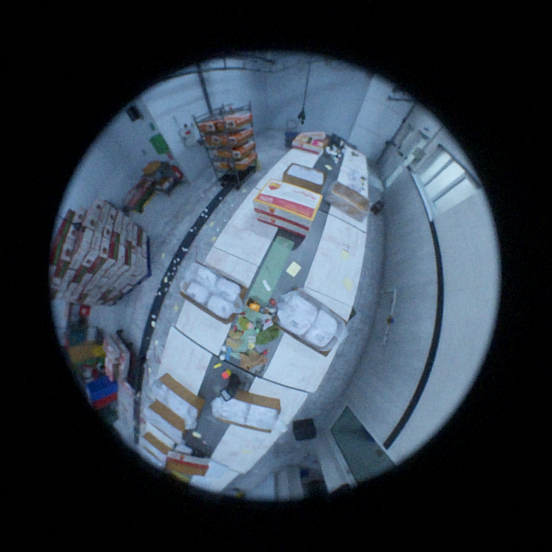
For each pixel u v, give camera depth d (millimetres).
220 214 2354
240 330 1077
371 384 1195
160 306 1886
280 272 1209
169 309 1883
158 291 1951
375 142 2529
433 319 791
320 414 1472
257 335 1061
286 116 3010
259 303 1139
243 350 1033
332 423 1330
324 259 1251
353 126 2403
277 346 1051
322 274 1214
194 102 1023
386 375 1065
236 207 2397
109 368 1000
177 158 1806
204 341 1037
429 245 1085
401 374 867
